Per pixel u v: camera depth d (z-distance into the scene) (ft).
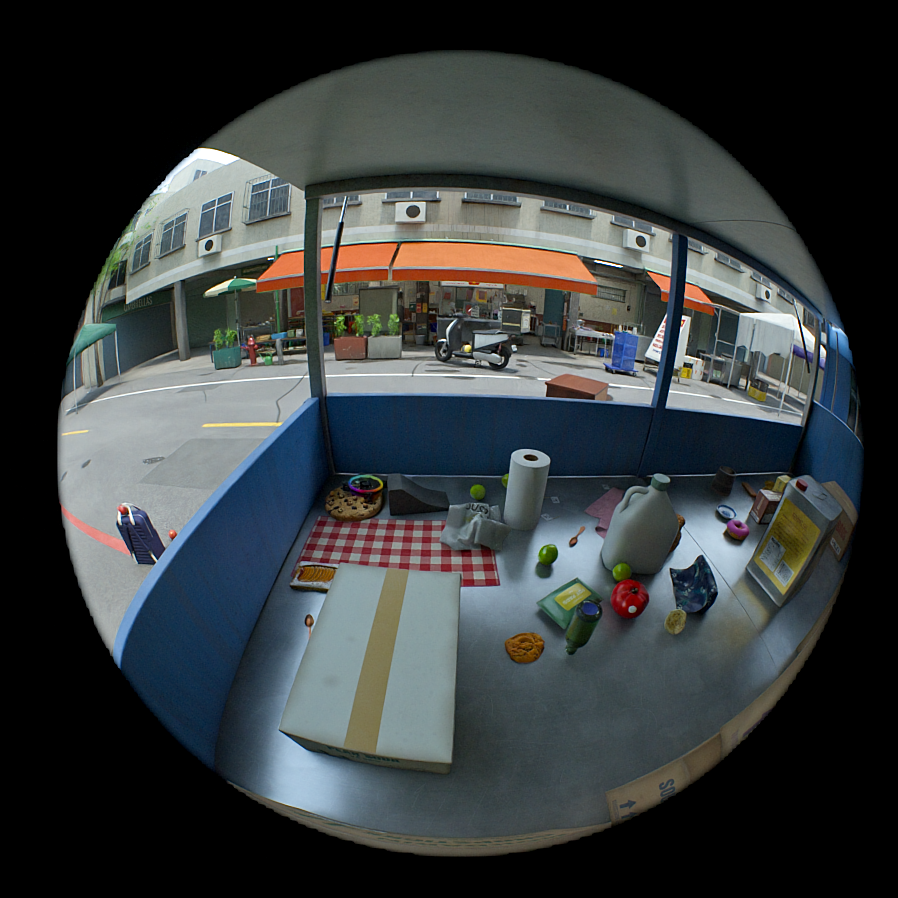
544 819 0.930
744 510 3.581
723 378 25.759
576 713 1.625
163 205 19.317
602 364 27.071
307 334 3.353
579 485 4.166
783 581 2.029
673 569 2.740
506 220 26.082
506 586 2.678
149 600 1.015
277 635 2.031
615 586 2.441
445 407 3.846
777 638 1.690
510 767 1.318
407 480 3.632
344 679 1.464
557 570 2.843
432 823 0.939
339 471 4.164
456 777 1.260
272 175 21.780
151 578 1.112
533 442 4.088
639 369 27.081
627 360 24.205
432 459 4.138
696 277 27.936
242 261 25.813
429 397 3.784
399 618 1.884
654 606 2.382
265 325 31.418
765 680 1.349
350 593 2.027
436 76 0.862
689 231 2.788
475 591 2.623
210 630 1.487
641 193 2.302
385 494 3.842
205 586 1.536
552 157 1.970
